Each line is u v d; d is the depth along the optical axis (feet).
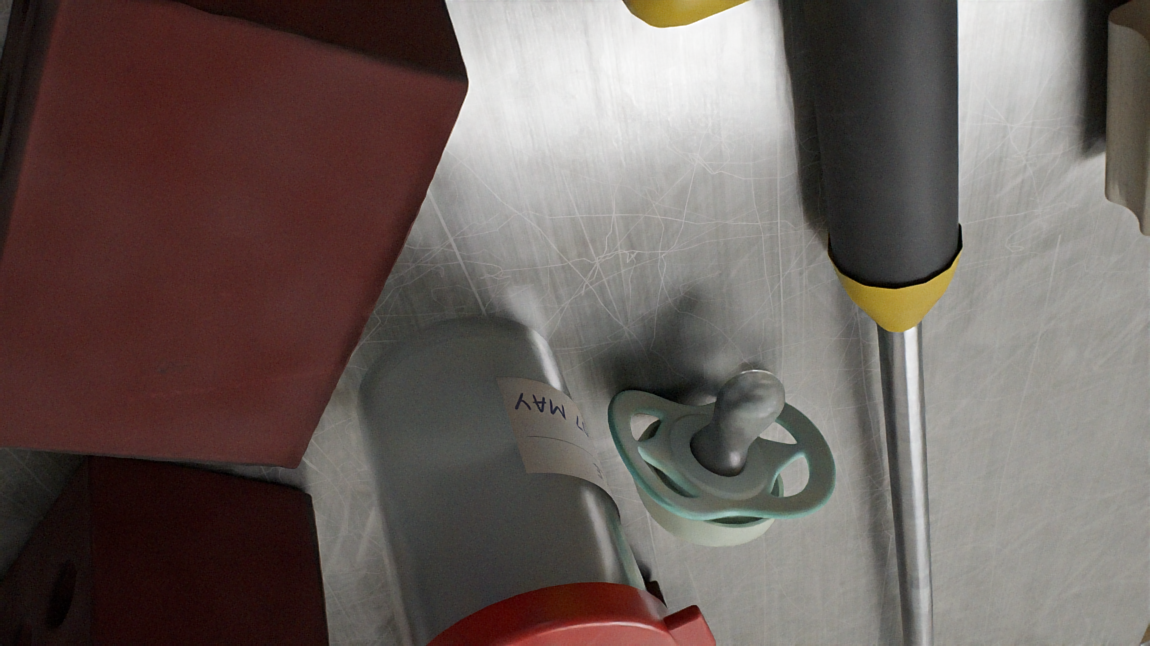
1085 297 0.983
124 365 0.516
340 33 0.446
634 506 1.010
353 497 0.892
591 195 0.747
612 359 0.866
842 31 0.628
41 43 0.403
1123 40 0.733
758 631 1.241
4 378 0.502
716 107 0.726
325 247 0.502
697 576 1.125
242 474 0.838
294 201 0.480
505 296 0.788
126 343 0.507
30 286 0.472
